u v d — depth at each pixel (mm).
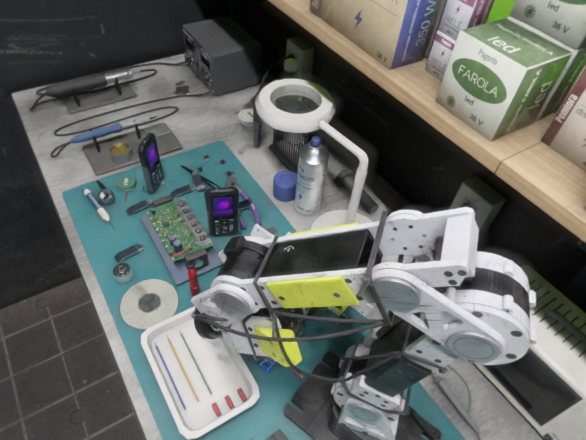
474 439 681
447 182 913
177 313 790
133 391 698
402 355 429
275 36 1280
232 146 1109
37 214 1522
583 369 606
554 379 614
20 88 1226
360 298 397
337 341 773
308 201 933
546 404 644
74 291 1787
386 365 462
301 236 459
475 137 508
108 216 918
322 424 669
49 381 1546
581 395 588
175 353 734
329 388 705
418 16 556
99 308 790
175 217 880
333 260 407
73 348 1630
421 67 606
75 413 1481
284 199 986
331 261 407
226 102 1234
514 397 696
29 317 1700
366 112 1054
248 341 538
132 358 732
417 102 556
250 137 1137
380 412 537
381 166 1081
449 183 910
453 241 349
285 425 676
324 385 708
